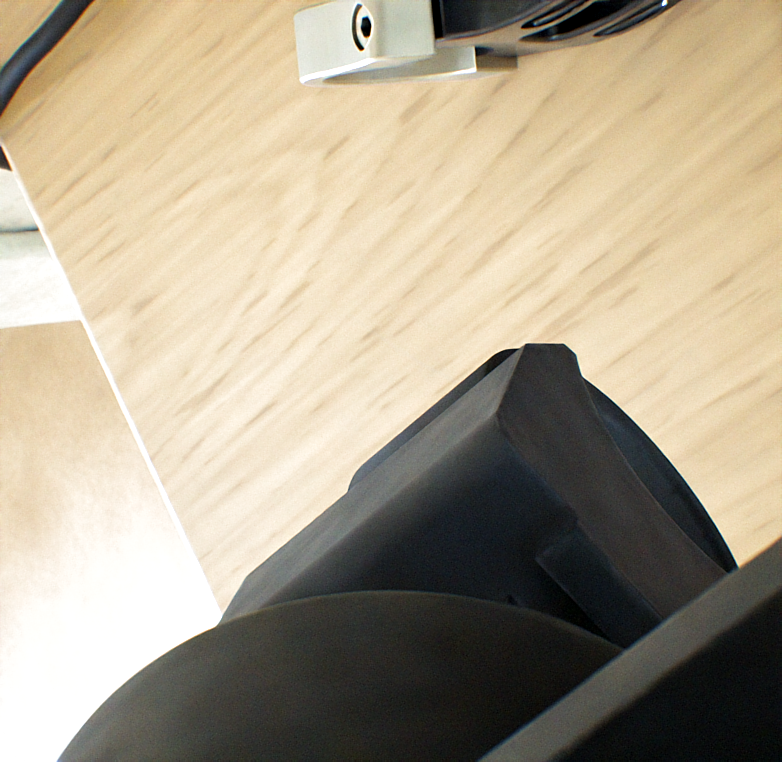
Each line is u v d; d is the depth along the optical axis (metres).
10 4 0.583
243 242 0.540
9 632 1.393
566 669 0.094
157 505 1.302
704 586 0.129
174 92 0.550
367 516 0.126
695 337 0.465
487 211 0.495
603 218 0.476
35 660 1.380
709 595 0.069
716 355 0.462
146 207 0.559
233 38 0.536
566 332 0.484
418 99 0.504
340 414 0.526
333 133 0.520
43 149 0.580
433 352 0.507
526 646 0.094
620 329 0.476
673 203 0.465
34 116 0.581
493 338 0.497
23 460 1.370
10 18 0.584
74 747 0.098
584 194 0.478
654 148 0.467
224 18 0.538
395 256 0.512
